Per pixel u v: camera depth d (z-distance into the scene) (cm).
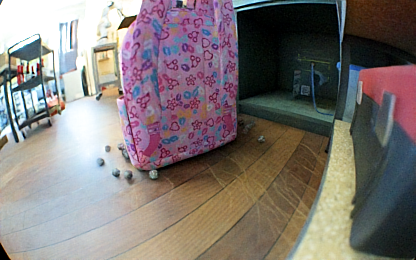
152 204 29.0
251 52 77.8
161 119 36.4
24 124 53.7
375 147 10.3
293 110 61.9
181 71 35.4
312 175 34.0
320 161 38.8
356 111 24.7
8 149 35.1
